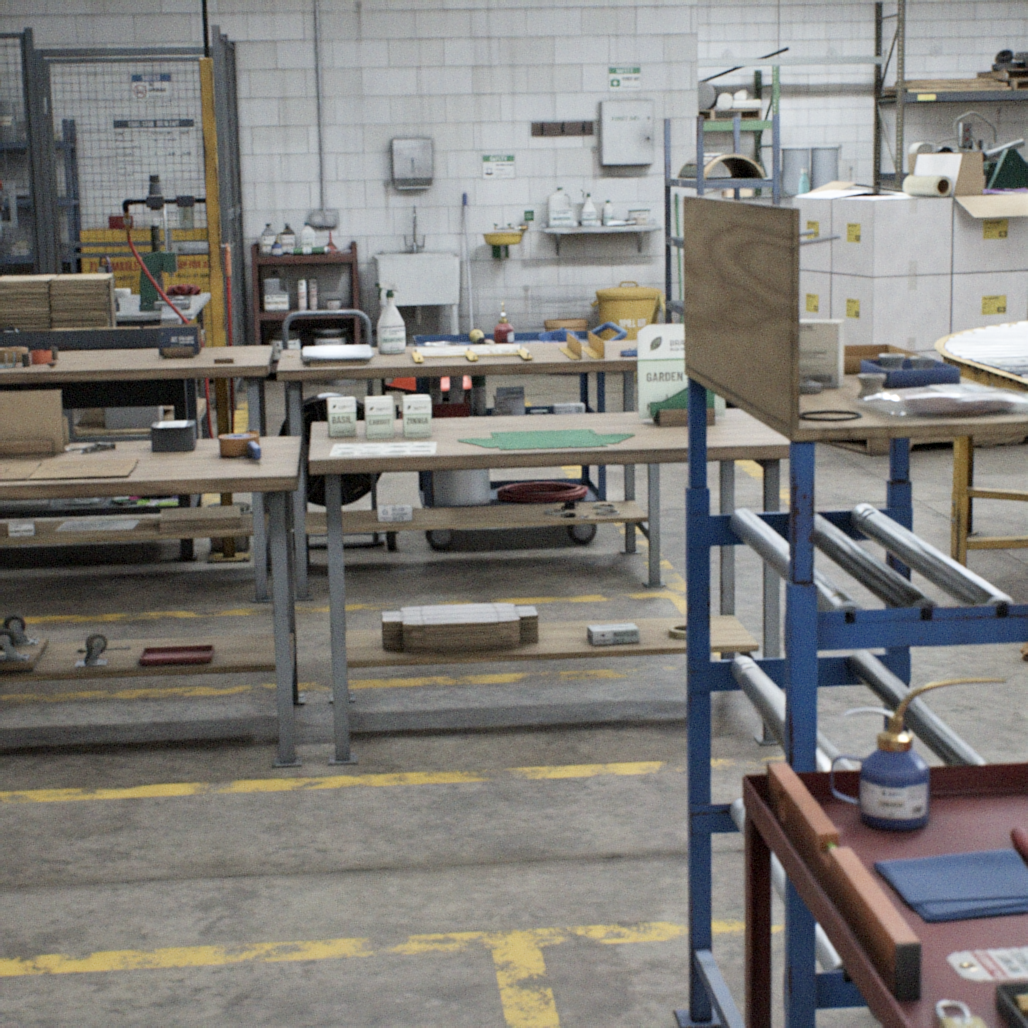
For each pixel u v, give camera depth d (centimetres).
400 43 1501.7
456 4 1500.4
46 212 1298.7
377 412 571.0
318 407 850.1
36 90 1285.3
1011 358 729.4
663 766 547.0
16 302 836.1
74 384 823.0
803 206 1131.4
